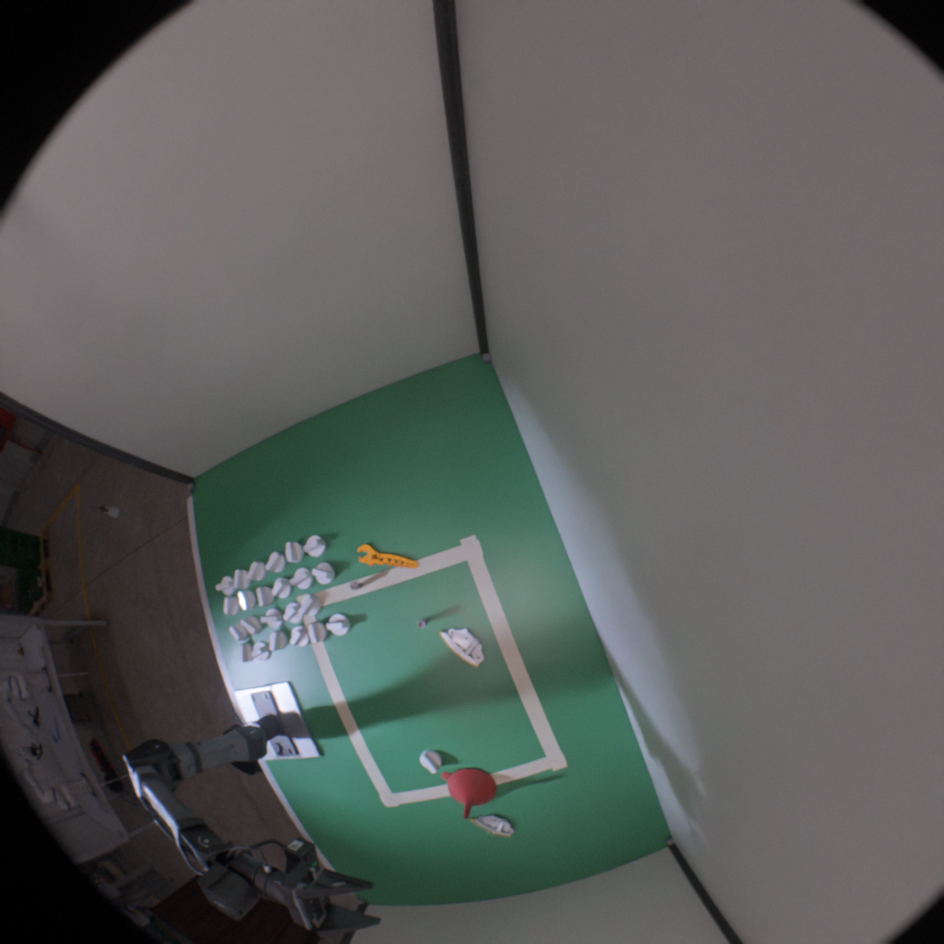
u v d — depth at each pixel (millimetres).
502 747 676
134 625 1423
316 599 729
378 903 515
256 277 402
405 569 760
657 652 364
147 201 173
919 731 53
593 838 612
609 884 523
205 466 777
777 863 138
